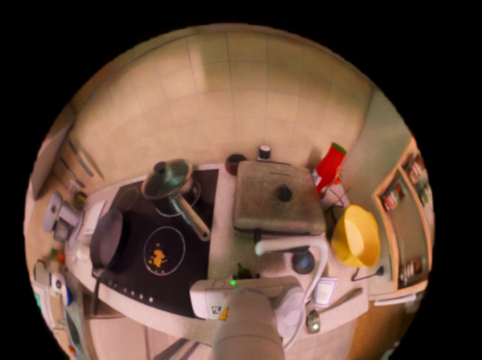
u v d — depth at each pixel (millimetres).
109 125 209
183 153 420
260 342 68
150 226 375
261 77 153
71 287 268
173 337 893
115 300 274
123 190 487
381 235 197
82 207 530
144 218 392
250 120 296
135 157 398
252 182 295
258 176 303
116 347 375
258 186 289
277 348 64
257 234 257
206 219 368
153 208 406
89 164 330
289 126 291
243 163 330
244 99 230
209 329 247
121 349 411
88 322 260
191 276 302
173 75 132
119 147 324
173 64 93
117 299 276
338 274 267
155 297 280
